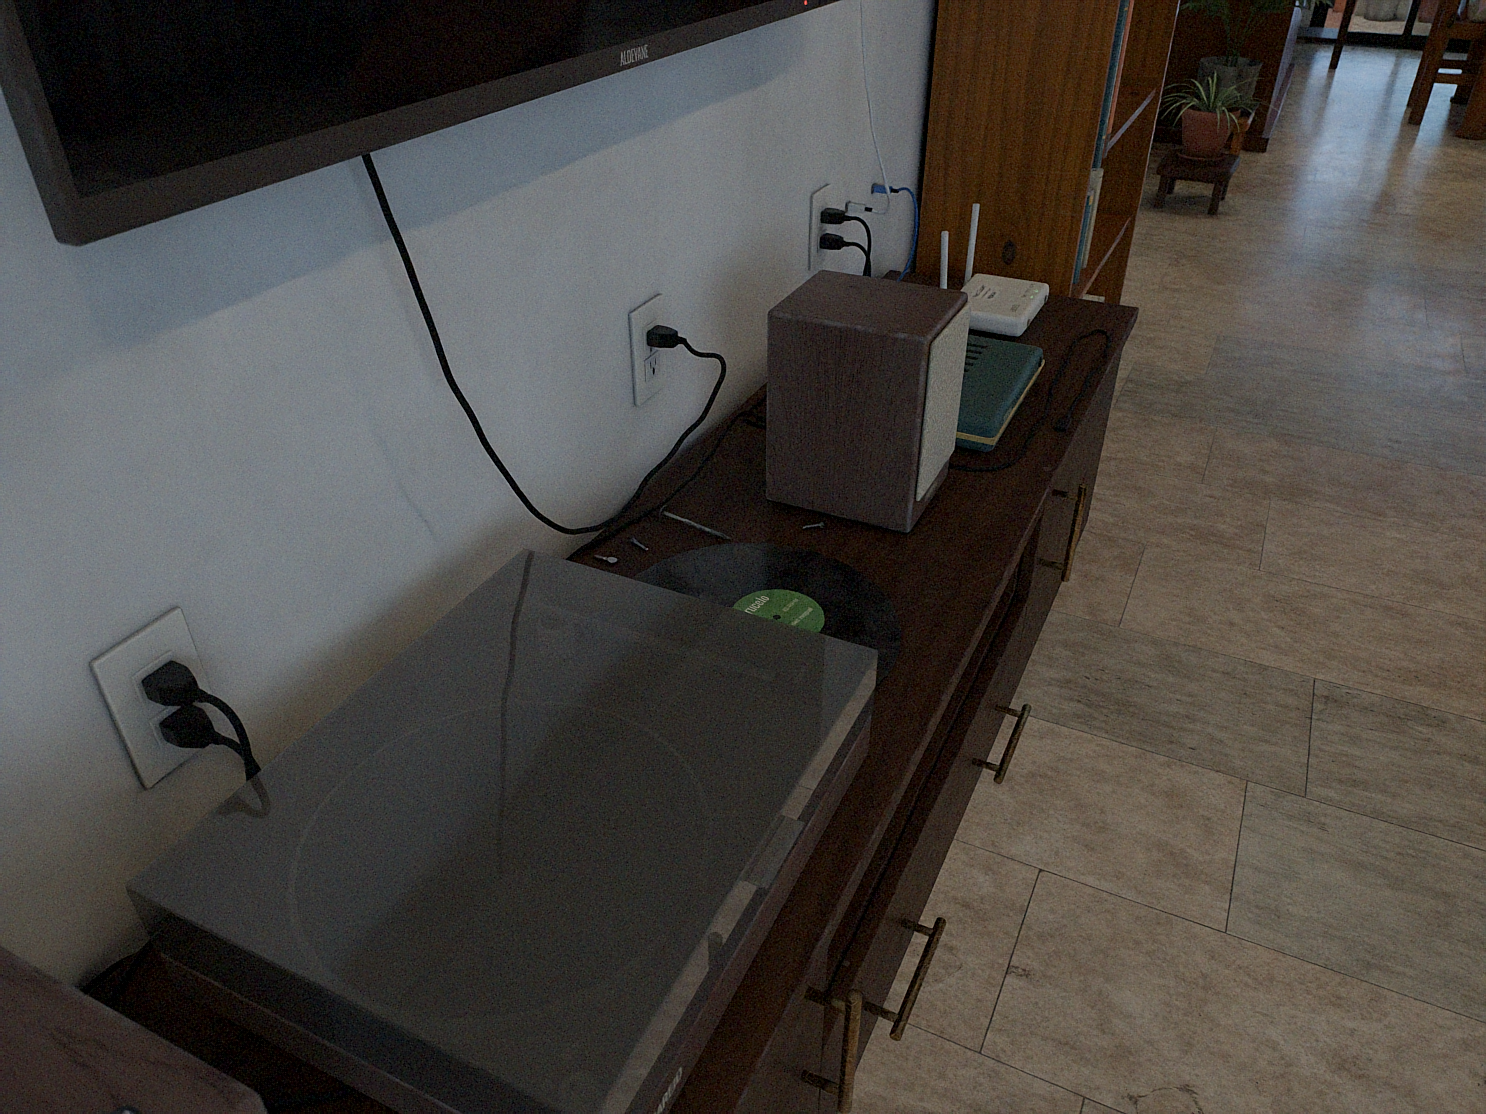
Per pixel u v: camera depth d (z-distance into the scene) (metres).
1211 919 1.418
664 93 1.170
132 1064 0.451
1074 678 1.820
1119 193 2.674
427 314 0.828
